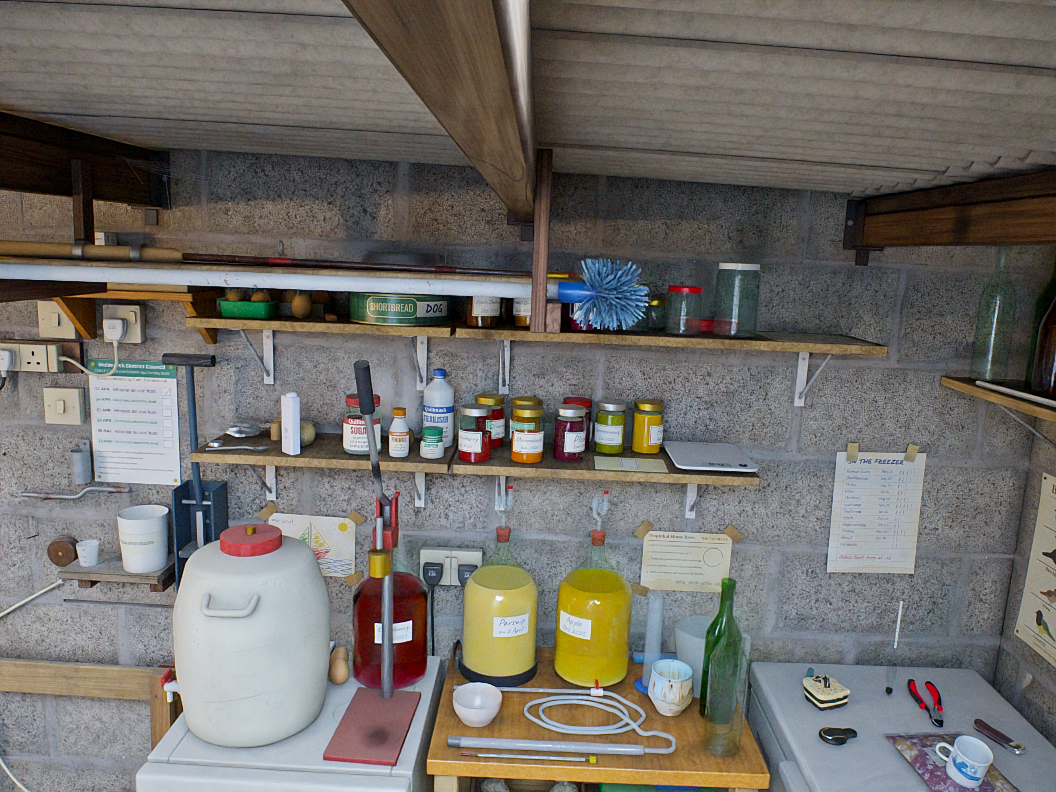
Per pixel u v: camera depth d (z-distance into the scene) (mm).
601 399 1767
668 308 1777
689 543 1868
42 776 2016
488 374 1808
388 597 1618
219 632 1422
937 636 1901
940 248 1740
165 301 1793
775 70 685
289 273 1169
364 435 1631
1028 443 1814
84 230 1426
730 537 1862
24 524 1893
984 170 1185
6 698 1979
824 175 1405
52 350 1772
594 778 1450
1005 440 1814
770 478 1840
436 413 1719
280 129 1271
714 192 1729
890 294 1761
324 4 609
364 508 1870
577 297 1102
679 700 1590
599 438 1736
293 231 1760
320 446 1710
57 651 1952
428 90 328
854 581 1882
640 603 1900
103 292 1464
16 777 2018
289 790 1397
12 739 1999
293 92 972
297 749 1493
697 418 1818
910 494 1838
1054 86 677
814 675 1820
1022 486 1832
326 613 1565
